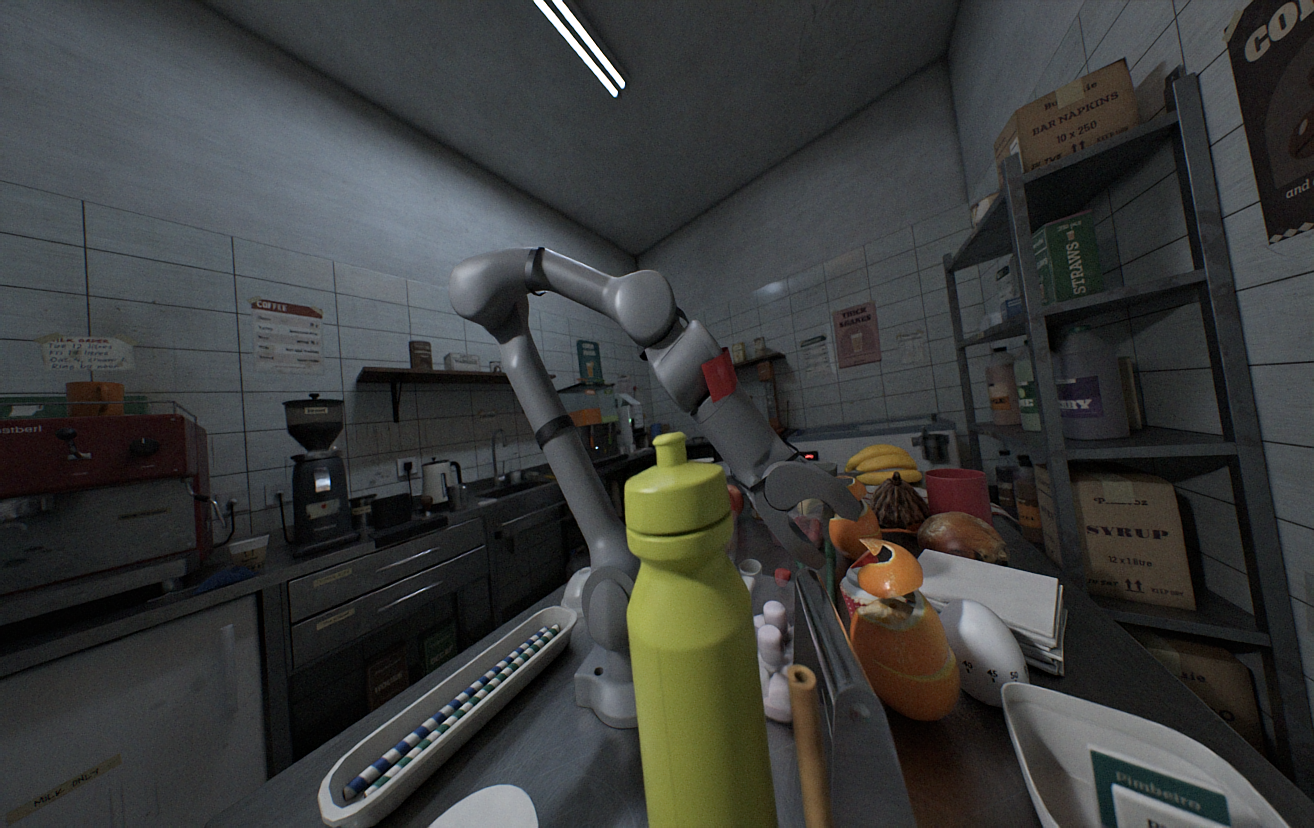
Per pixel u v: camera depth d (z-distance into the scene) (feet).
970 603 0.855
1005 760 0.703
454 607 5.796
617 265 11.159
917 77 6.733
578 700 1.028
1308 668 2.059
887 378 7.304
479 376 5.974
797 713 0.412
